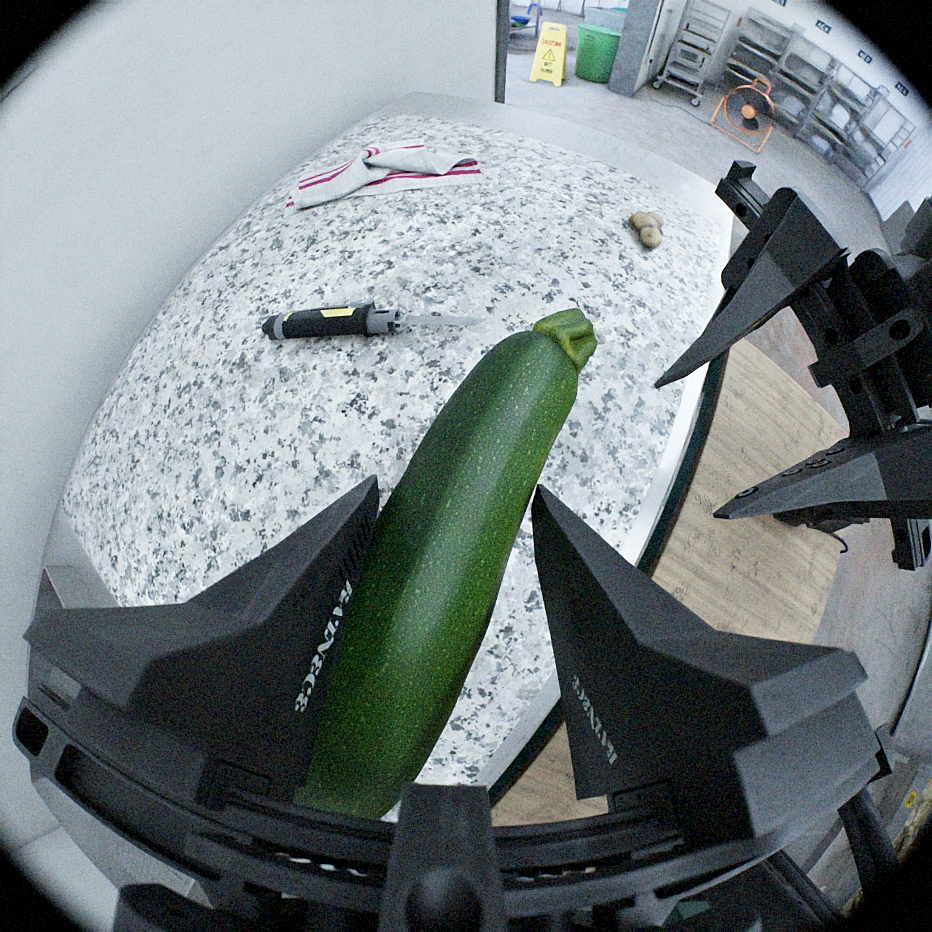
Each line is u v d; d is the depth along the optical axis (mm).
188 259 378
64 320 240
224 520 285
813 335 84
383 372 307
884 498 52
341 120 425
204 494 291
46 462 285
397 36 335
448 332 313
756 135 1795
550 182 361
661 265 326
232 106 256
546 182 361
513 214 346
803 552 320
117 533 287
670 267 325
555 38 1407
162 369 328
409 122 416
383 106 467
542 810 277
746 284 70
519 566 268
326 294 331
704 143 1641
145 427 312
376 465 289
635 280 321
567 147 386
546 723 336
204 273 358
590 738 54
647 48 1315
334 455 293
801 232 54
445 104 433
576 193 355
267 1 142
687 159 1557
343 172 365
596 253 330
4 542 227
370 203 362
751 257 85
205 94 210
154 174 241
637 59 1400
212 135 269
